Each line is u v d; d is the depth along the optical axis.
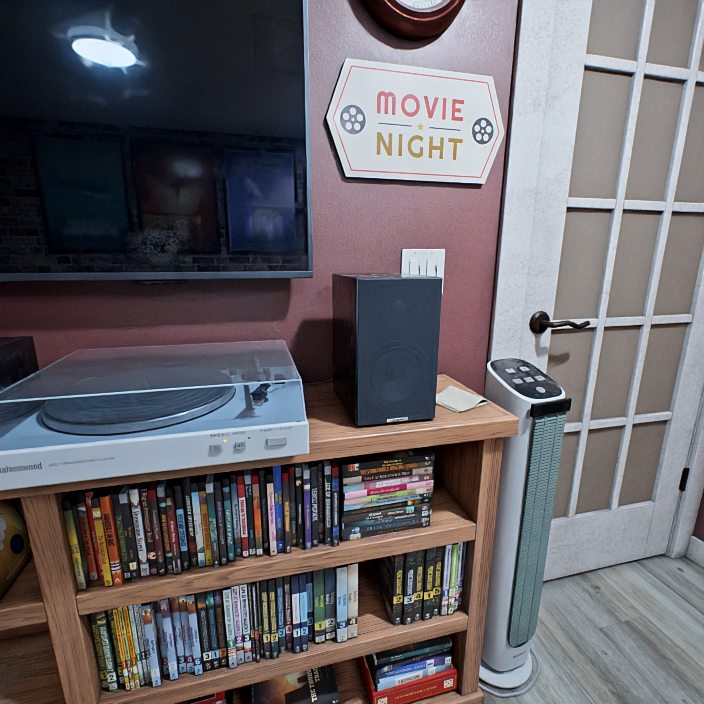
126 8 0.666
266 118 0.756
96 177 0.710
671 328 1.248
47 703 0.701
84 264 0.736
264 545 0.737
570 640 1.151
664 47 1.021
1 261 0.704
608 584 1.349
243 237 0.794
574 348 1.171
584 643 1.142
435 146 0.905
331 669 0.917
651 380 1.278
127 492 0.640
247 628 0.753
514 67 0.913
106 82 0.682
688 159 1.118
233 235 0.789
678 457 1.372
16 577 0.675
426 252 0.964
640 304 1.195
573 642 1.145
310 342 0.949
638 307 1.196
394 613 0.844
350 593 0.792
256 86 0.739
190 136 0.732
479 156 0.937
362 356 0.684
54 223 0.710
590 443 1.275
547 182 1.009
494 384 0.917
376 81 0.843
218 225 0.778
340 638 0.809
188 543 0.694
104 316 0.826
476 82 0.895
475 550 0.832
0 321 0.783
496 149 0.943
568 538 1.329
